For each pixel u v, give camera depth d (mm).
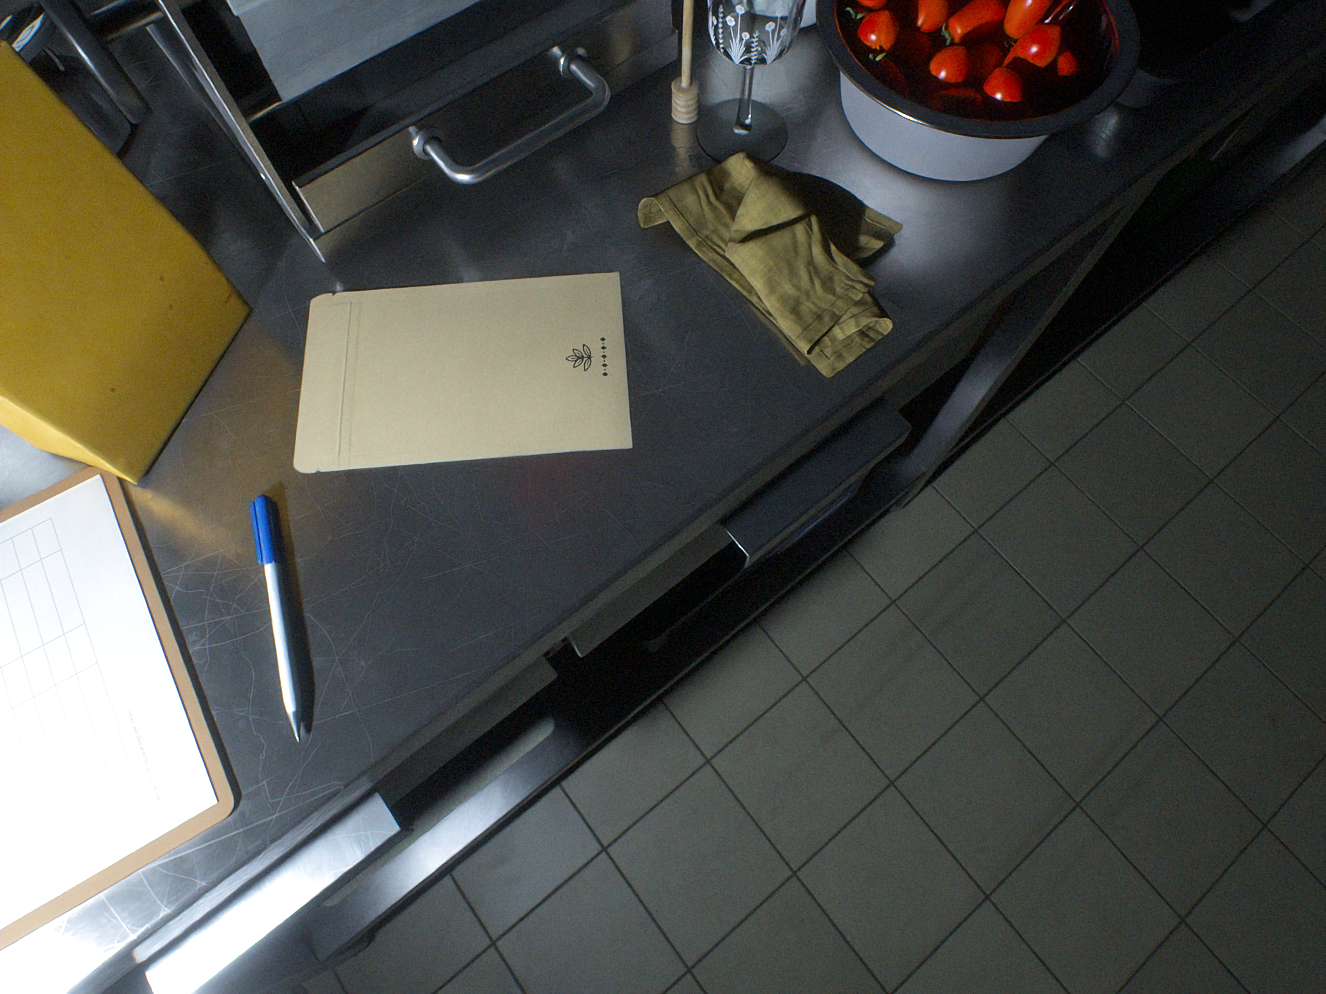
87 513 455
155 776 400
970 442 1419
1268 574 1322
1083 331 1273
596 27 503
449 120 484
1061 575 1324
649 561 460
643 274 520
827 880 1152
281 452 473
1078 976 1102
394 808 1005
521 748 1032
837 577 1327
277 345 502
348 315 507
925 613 1302
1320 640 1278
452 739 526
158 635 428
